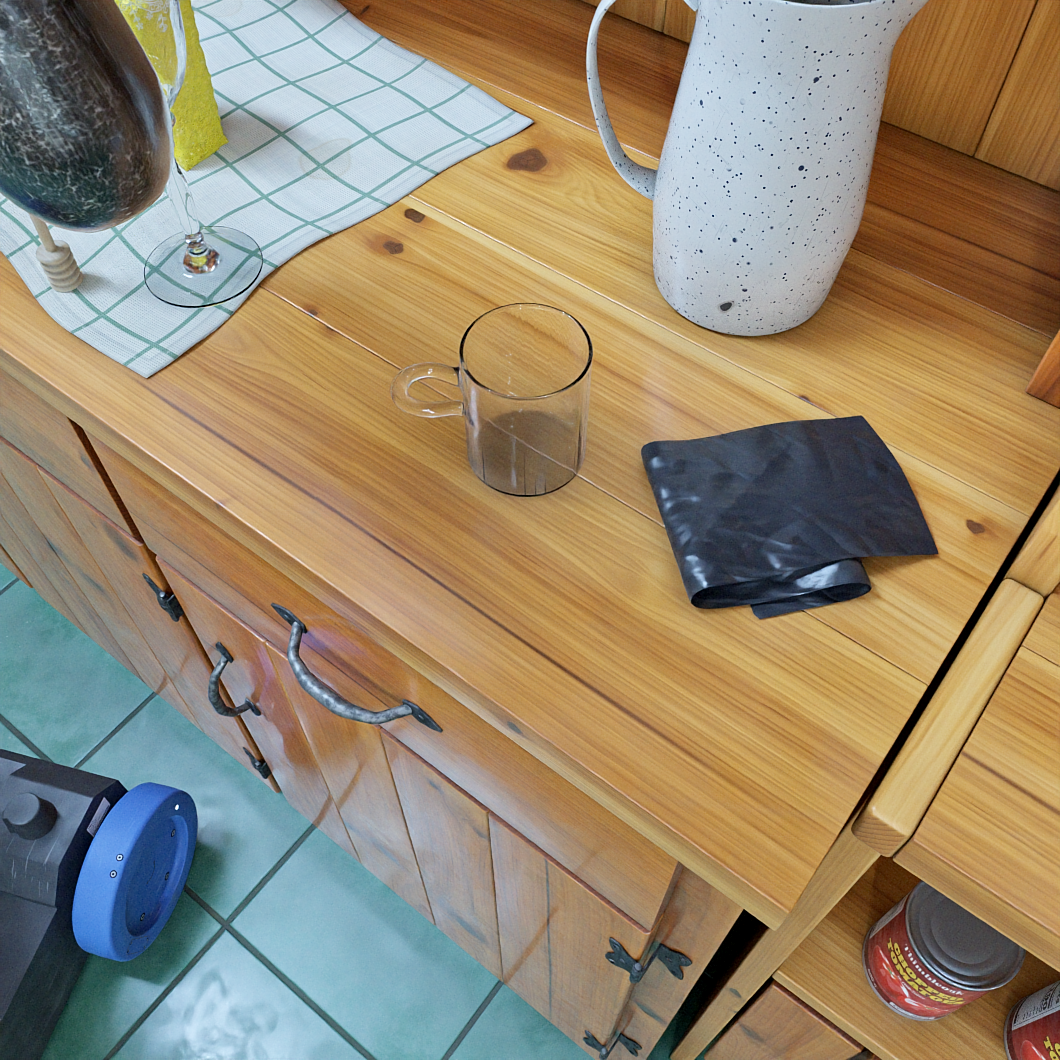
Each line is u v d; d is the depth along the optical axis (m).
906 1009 0.729
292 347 0.619
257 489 0.559
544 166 0.714
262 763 1.194
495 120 0.742
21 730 1.448
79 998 1.252
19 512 1.068
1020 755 0.471
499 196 0.696
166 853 1.274
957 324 0.626
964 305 0.635
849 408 0.589
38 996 1.146
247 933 1.293
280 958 1.276
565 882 0.687
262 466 0.568
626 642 0.505
